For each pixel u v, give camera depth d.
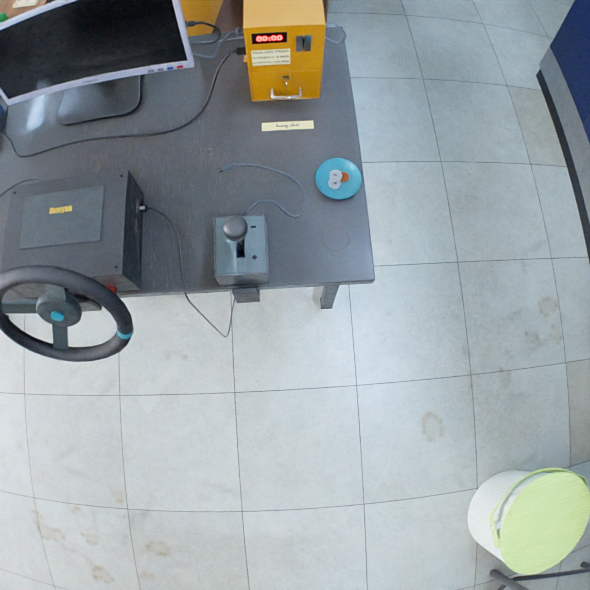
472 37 2.024
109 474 1.585
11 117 1.076
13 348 1.678
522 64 1.997
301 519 1.563
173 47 0.940
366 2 2.057
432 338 1.705
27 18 0.723
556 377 1.673
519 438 1.624
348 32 2.006
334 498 1.580
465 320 1.720
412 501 1.577
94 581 1.479
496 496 1.390
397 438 1.627
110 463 1.594
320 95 1.079
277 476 1.596
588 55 1.452
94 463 1.592
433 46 1.999
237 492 1.582
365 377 1.674
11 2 1.615
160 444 1.614
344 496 1.582
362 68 1.957
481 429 1.633
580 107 1.639
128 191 0.904
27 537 1.504
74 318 0.867
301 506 1.573
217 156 1.041
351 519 1.564
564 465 1.596
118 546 1.522
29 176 1.034
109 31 0.849
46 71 0.923
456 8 2.071
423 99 1.926
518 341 1.704
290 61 0.942
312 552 1.535
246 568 1.518
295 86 1.029
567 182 1.855
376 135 1.881
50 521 1.530
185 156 1.041
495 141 1.888
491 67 1.982
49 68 0.916
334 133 1.056
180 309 1.720
